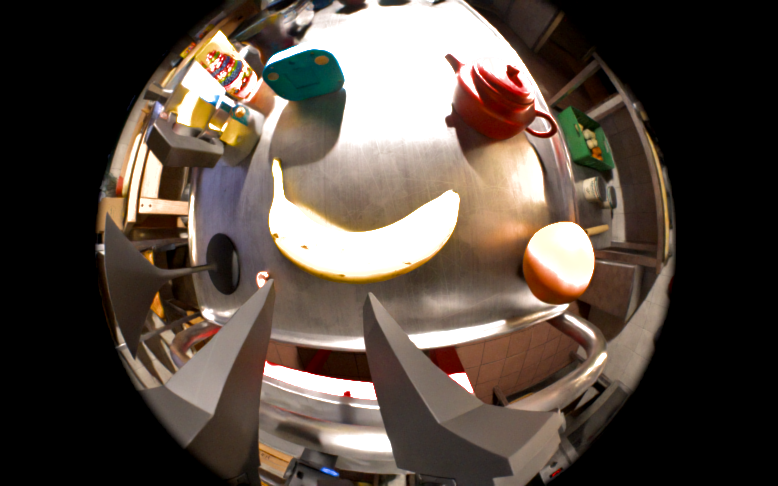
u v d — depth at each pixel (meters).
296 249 0.127
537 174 0.142
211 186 0.169
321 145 0.156
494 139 0.144
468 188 0.149
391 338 0.056
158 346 0.407
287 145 0.158
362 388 0.205
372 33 0.143
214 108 0.082
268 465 0.449
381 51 0.145
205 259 0.174
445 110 0.146
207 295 0.177
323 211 0.158
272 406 0.073
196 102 0.058
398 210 0.154
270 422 0.058
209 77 0.056
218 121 0.097
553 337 0.941
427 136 0.149
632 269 0.323
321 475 0.094
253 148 0.161
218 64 0.073
